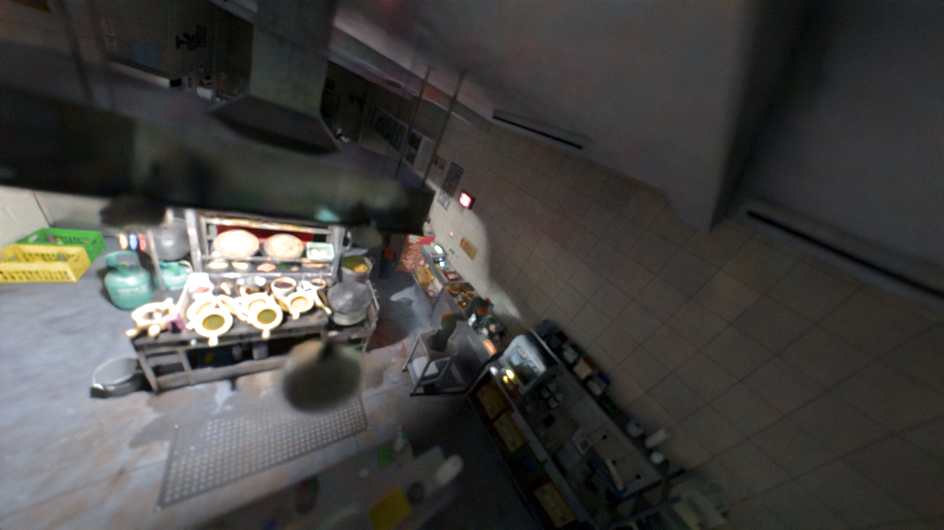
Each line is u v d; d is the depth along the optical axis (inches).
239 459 63.06
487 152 142.83
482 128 138.87
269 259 88.13
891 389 41.15
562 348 98.94
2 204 65.47
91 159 30.89
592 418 89.15
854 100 14.11
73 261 73.59
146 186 36.62
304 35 49.42
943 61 10.09
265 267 91.30
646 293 78.43
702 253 67.76
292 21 46.93
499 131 135.79
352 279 114.26
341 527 33.38
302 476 67.28
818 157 21.23
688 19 9.81
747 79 12.26
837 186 23.34
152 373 61.18
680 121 18.65
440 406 108.66
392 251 169.72
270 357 84.83
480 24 32.76
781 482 51.30
